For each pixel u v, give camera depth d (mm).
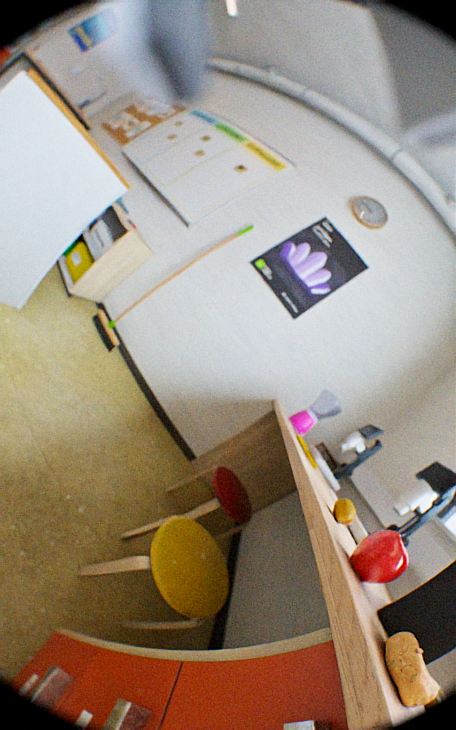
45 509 436
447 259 1162
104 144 1536
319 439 1319
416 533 461
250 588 706
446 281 1173
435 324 1200
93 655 113
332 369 1306
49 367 790
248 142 1321
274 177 1316
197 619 308
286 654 97
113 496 718
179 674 92
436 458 712
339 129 1233
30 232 521
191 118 1382
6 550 243
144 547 657
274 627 448
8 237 463
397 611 115
